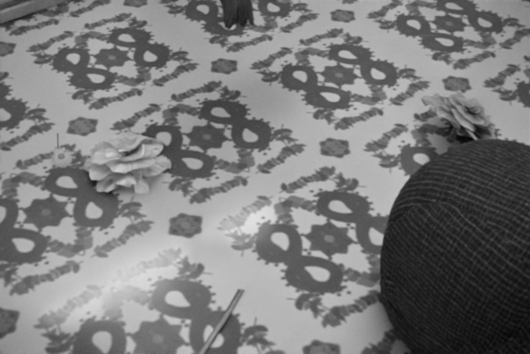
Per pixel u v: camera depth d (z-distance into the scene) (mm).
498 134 861
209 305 689
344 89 917
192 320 677
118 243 740
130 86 917
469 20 1028
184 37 992
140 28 1005
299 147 842
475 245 566
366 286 706
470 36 1001
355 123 872
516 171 586
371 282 709
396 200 649
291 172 813
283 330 671
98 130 859
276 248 738
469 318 572
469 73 943
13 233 748
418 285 612
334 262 726
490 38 998
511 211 561
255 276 713
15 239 742
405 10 1044
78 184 797
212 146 842
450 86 924
